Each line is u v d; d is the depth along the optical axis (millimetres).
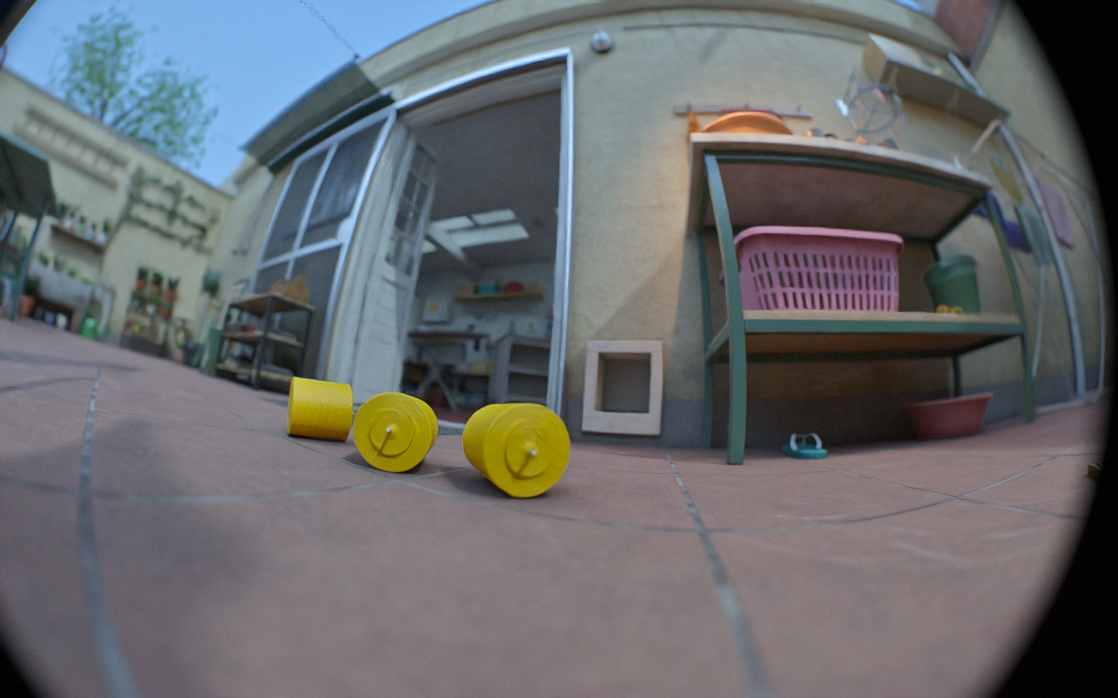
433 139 3163
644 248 1206
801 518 202
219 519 129
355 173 2018
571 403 1182
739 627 87
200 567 81
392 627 93
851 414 769
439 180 3887
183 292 3021
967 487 104
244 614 68
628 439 1076
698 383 1028
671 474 487
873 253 535
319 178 2227
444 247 5271
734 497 311
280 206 2459
